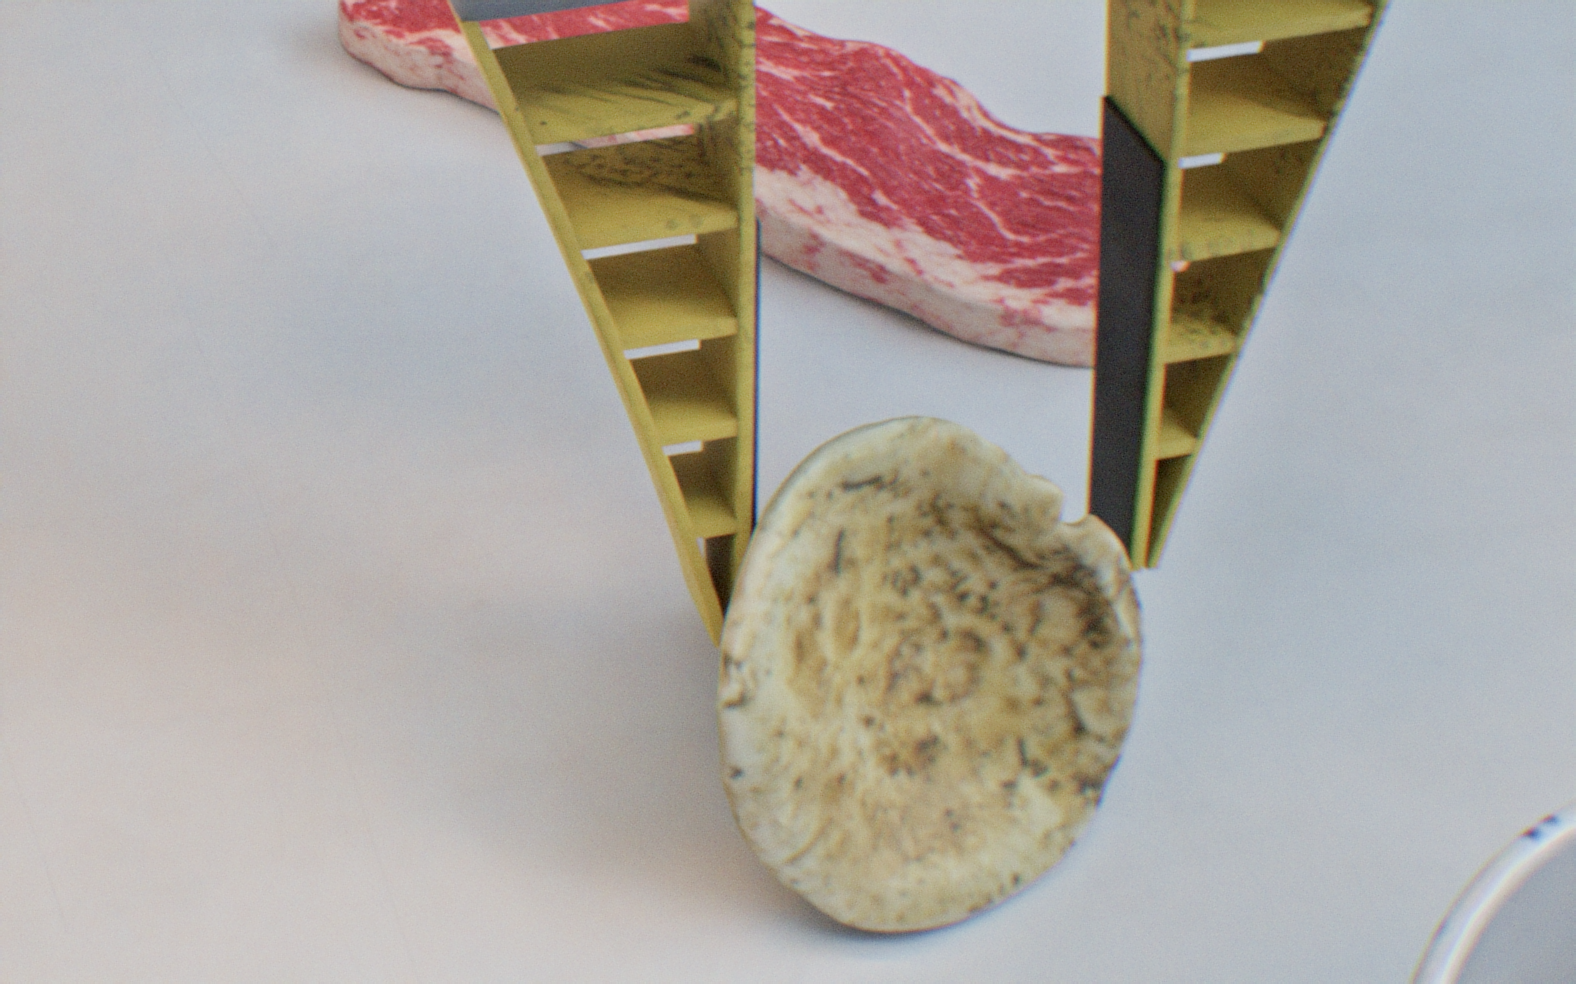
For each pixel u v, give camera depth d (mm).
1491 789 400
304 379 460
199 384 460
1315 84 371
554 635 426
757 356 373
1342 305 461
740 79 353
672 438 377
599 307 365
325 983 390
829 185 469
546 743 414
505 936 394
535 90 361
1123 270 384
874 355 459
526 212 481
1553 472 437
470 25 344
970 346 459
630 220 362
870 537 385
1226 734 409
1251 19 360
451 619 429
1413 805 399
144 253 479
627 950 392
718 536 395
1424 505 434
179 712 420
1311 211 475
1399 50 499
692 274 379
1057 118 491
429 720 418
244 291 472
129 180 489
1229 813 400
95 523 443
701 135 374
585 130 353
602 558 435
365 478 447
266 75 505
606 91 359
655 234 362
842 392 454
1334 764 404
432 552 437
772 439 448
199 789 412
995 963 387
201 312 470
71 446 453
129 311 471
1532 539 428
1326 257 468
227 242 480
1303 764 405
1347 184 479
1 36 513
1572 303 459
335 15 514
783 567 374
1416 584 424
